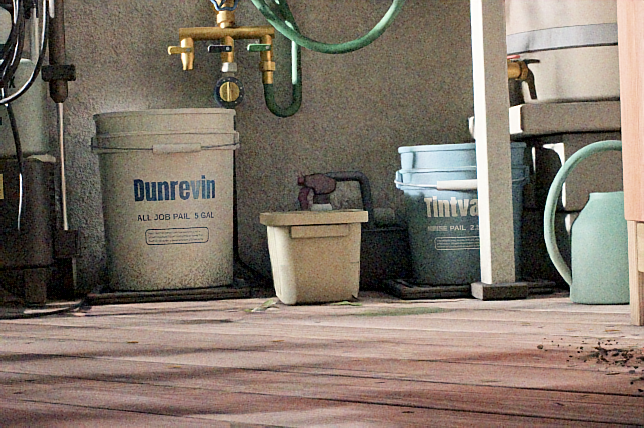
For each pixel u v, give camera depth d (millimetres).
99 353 2195
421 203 3037
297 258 2932
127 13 3478
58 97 3215
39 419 1573
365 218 2943
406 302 2851
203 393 1730
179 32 3401
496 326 2375
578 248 2694
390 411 1541
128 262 3211
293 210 3519
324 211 3214
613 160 3001
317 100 3520
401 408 1555
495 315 2553
